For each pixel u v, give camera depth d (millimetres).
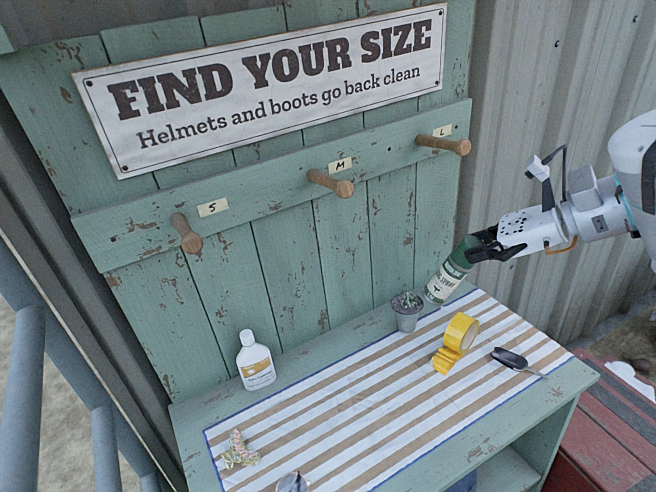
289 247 831
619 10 1058
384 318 1030
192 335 817
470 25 790
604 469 1029
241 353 837
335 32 655
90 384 722
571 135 1205
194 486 740
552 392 817
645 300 2207
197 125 620
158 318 761
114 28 528
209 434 820
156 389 880
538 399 808
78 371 697
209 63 588
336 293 963
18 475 396
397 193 906
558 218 706
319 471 737
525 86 1022
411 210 953
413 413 809
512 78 981
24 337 551
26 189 585
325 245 875
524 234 716
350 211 864
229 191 690
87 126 563
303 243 843
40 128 539
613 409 1151
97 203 616
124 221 630
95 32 565
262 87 640
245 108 643
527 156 1151
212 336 843
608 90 1190
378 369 904
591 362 1499
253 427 822
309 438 790
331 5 645
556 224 699
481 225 1208
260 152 703
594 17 1025
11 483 389
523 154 1138
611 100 1229
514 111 1045
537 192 1243
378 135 785
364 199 867
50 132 546
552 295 1672
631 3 1060
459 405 813
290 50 634
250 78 625
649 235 568
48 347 651
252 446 789
